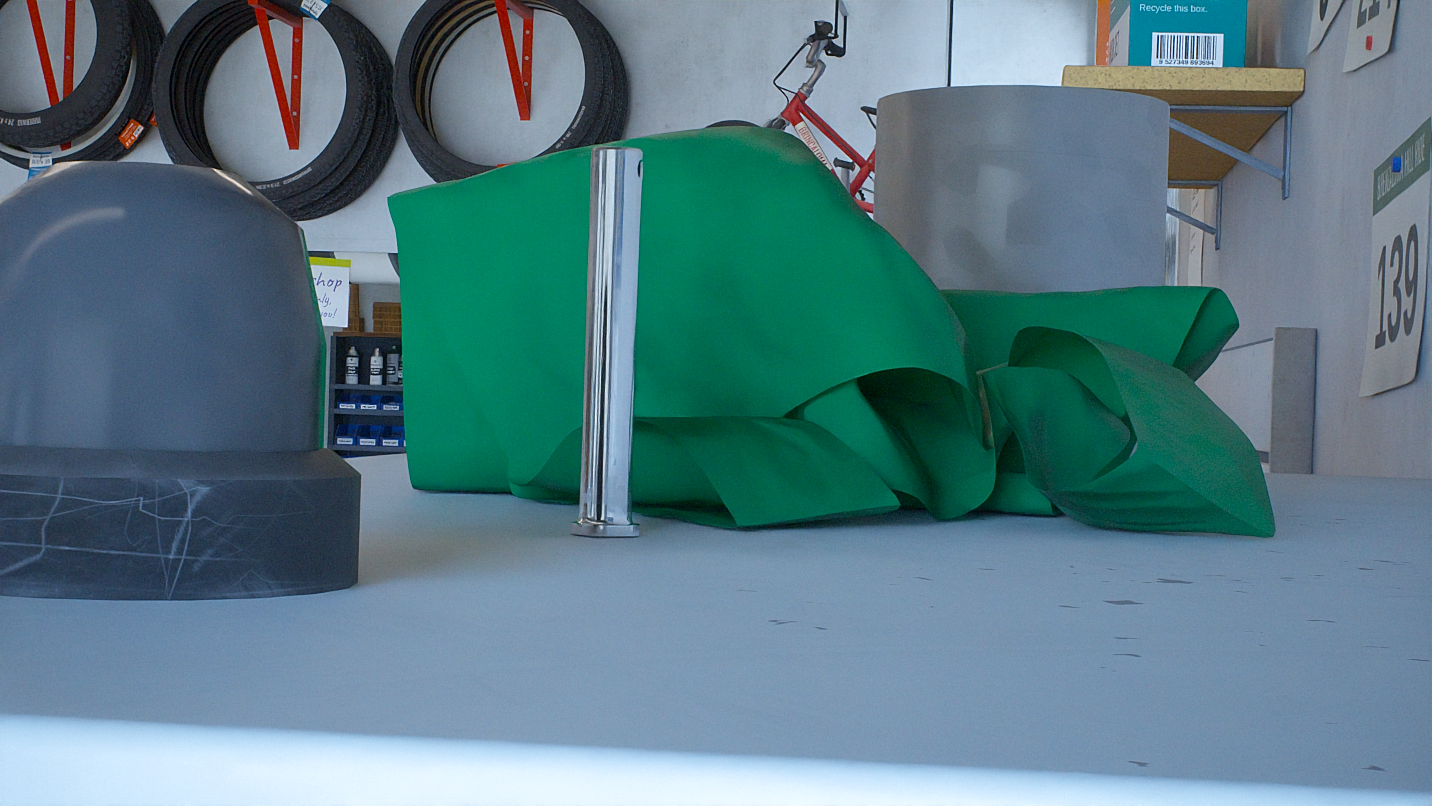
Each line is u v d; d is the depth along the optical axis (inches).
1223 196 101.01
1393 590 16.61
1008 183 34.87
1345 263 62.44
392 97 284.74
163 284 13.21
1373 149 58.13
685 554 17.90
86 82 279.87
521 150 287.25
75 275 13.16
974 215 35.03
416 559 16.51
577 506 24.56
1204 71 73.05
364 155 282.08
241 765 8.25
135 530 12.87
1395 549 21.63
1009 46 304.42
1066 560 18.64
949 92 35.27
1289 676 11.03
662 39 284.69
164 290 13.20
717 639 11.84
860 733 8.71
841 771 8.01
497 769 8.13
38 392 13.11
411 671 10.13
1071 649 11.92
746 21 283.21
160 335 13.14
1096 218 34.99
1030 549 19.88
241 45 292.35
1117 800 7.83
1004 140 34.89
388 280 289.04
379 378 425.46
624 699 9.44
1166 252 136.71
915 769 8.00
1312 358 67.63
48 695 9.02
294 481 13.44
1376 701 10.19
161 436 13.15
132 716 8.54
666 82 284.64
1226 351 85.14
